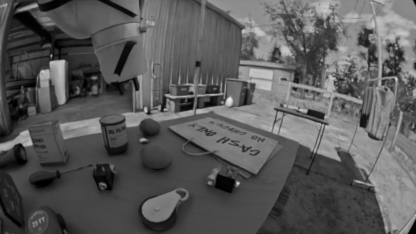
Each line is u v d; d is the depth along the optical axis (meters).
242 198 0.215
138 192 0.204
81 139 0.324
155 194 0.209
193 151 0.375
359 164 1.133
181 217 0.169
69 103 3.416
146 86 3.231
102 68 0.148
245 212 0.182
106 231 0.107
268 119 3.584
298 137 2.399
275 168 0.304
